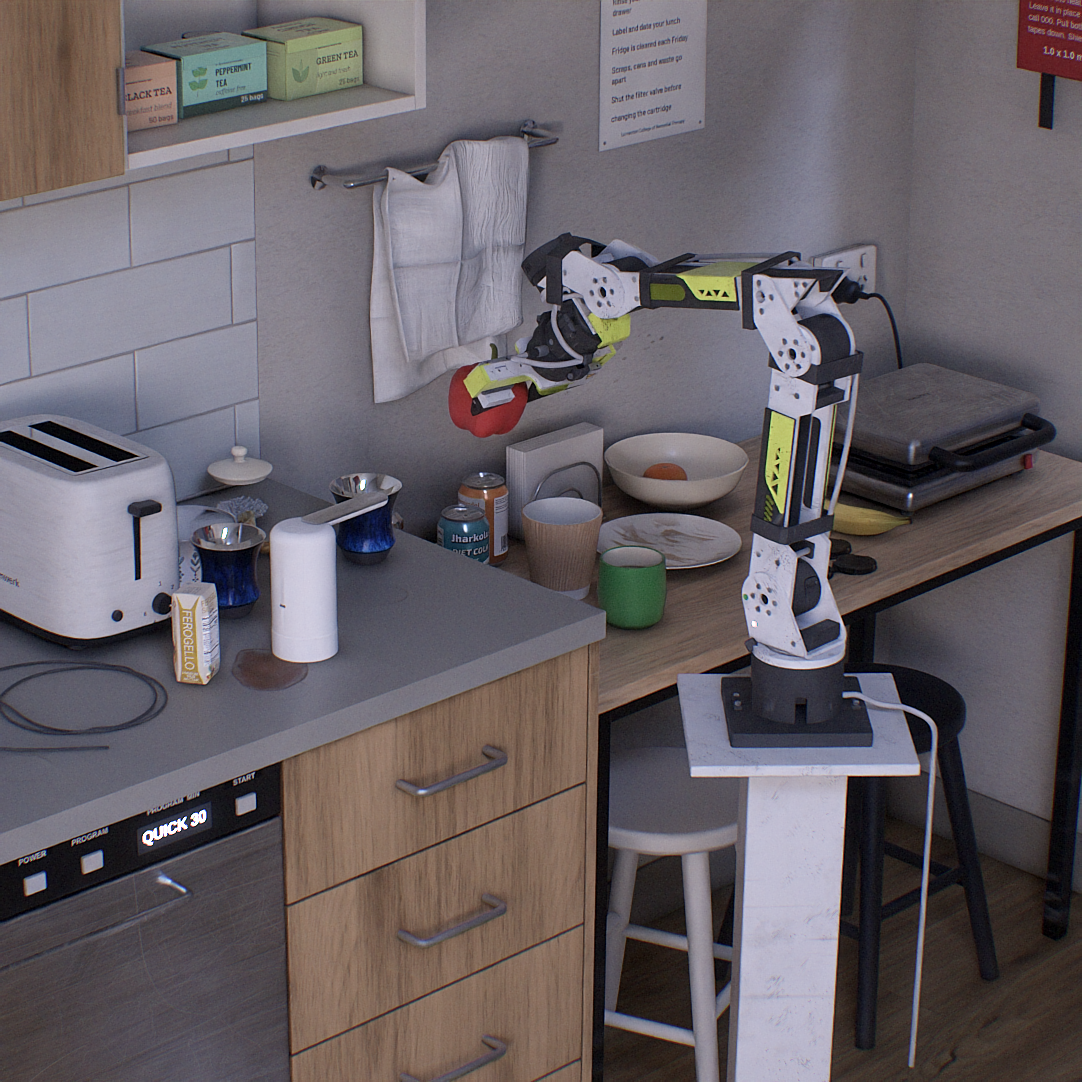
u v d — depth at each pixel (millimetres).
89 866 2941
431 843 3290
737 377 4377
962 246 4510
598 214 4090
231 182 3627
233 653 3242
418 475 3969
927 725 4139
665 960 4418
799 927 3052
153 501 3215
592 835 3477
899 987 4334
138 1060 3055
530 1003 3475
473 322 3859
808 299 2922
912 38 4476
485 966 3403
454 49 3830
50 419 3388
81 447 3351
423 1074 3374
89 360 3541
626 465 4187
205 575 3319
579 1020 3547
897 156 4517
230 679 3176
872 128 4459
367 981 3272
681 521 4040
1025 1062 4125
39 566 3229
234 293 3673
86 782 2935
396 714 3164
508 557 3950
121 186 3514
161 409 3636
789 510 2995
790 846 3021
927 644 4742
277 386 3759
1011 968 4383
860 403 4178
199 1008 3099
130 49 3459
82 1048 2997
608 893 4442
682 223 4213
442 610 3360
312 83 3394
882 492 4093
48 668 3200
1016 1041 4180
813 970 3068
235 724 3068
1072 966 4385
